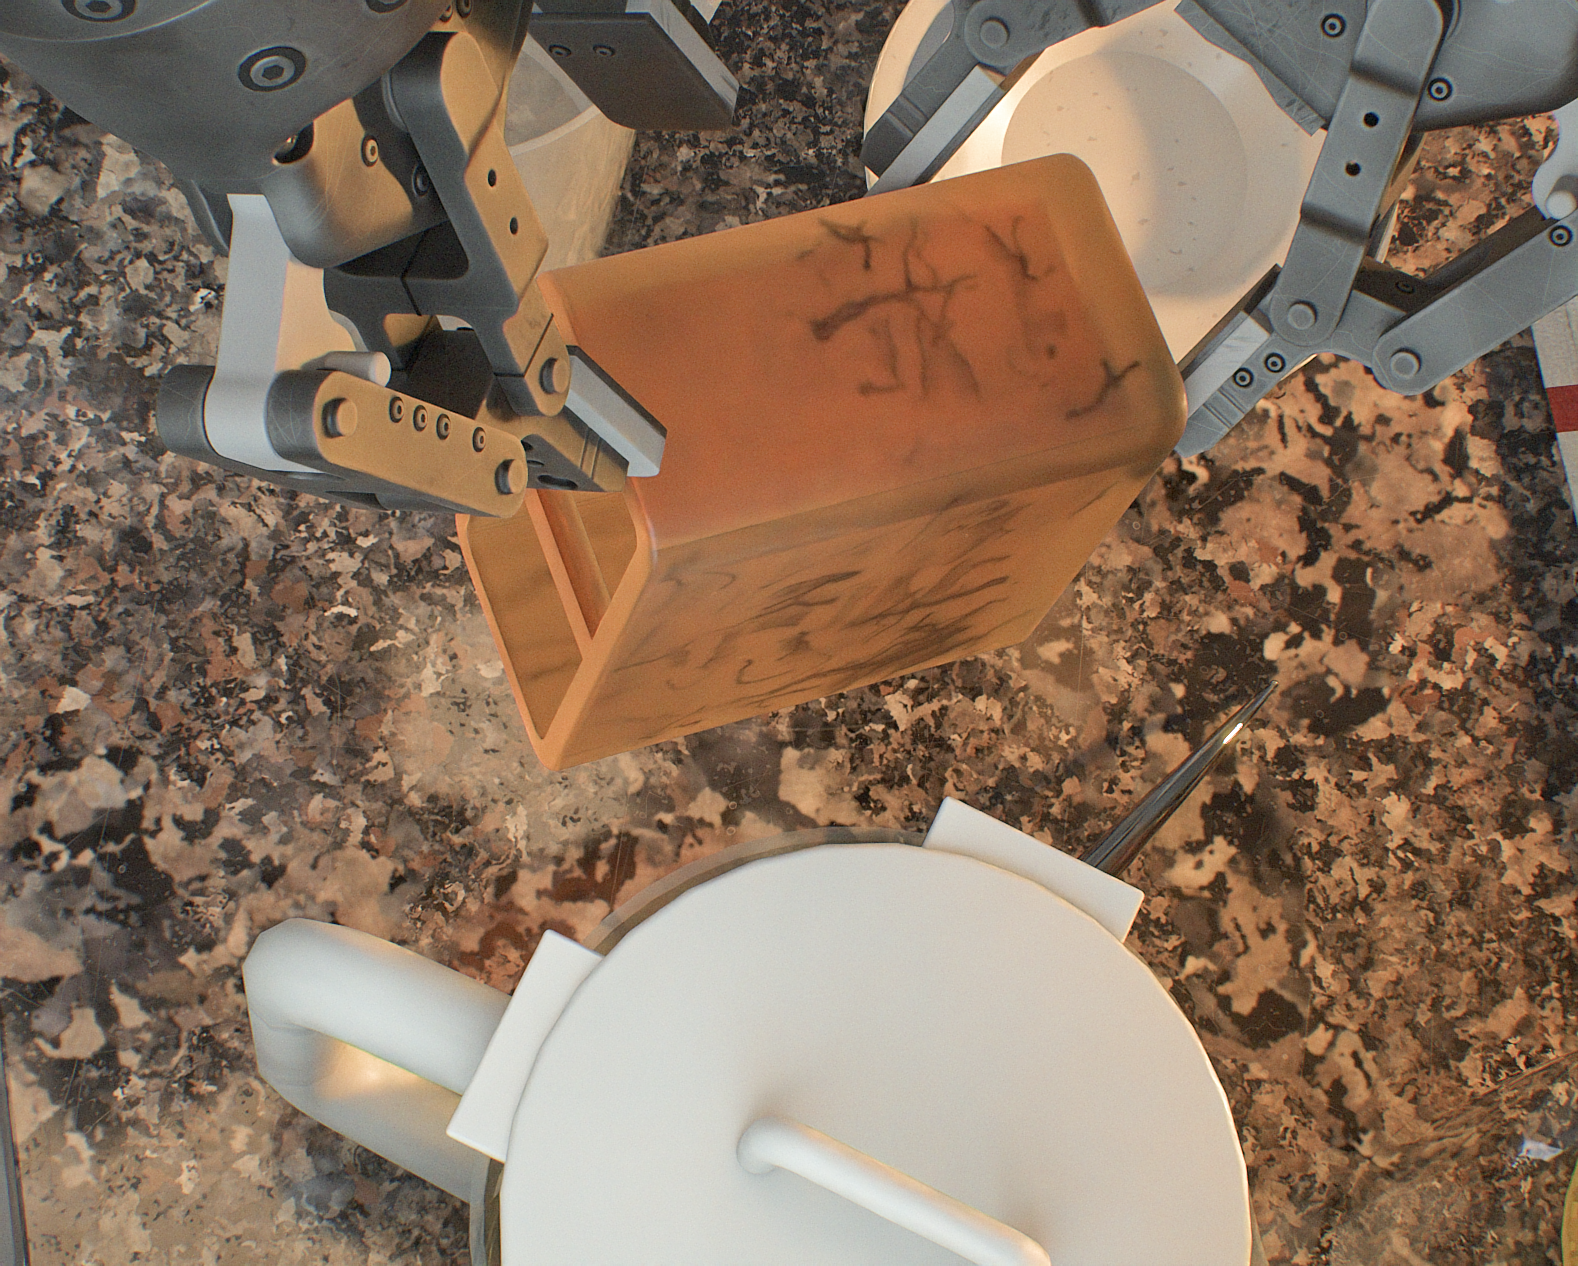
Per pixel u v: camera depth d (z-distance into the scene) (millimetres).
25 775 900
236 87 455
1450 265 636
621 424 562
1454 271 636
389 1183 886
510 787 913
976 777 927
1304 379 962
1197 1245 649
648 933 652
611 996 648
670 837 914
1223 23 612
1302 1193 911
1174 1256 647
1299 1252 907
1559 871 938
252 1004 698
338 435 484
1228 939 924
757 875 656
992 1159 645
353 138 486
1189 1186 651
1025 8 622
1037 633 937
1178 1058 657
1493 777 942
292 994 677
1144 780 931
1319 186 612
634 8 563
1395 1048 922
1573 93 598
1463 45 598
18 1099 882
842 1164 614
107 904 895
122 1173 880
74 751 903
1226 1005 920
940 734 928
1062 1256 643
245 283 487
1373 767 939
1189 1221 649
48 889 894
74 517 917
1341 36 605
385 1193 886
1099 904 667
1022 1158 646
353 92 463
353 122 486
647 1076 644
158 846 899
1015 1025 653
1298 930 926
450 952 901
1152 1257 647
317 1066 765
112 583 914
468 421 516
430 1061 667
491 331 524
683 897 655
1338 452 958
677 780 918
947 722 929
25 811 898
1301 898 928
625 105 592
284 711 911
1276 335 638
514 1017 650
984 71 632
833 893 656
